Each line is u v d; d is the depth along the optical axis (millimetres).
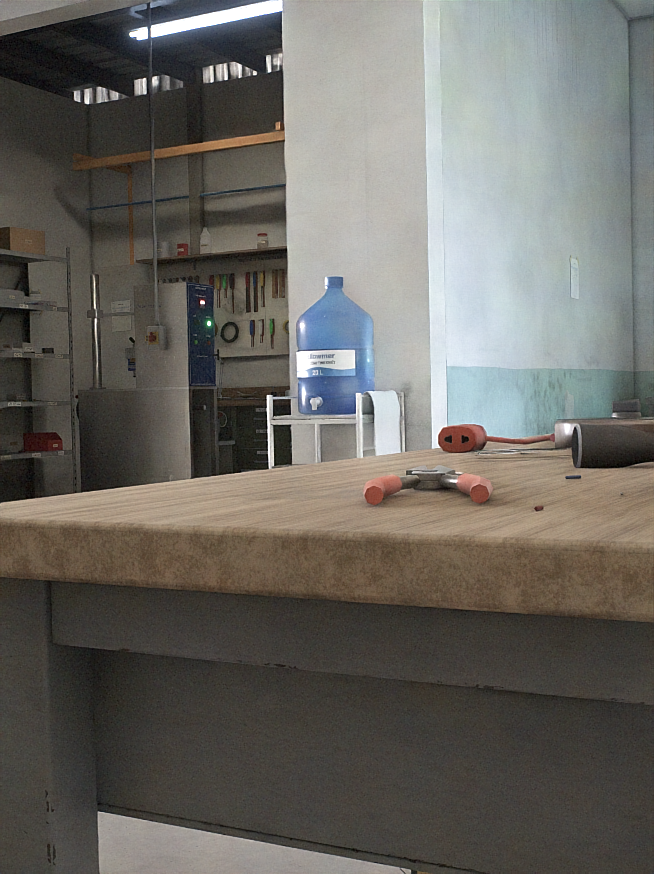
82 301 9312
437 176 4029
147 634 580
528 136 5553
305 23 4136
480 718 534
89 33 7735
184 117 8941
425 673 510
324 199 4130
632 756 501
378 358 4055
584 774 512
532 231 5601
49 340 8967
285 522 529
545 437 1364
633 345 7401
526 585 450
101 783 640
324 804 574
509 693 527
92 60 8659
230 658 557
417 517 537
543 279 5750
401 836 555
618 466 860
